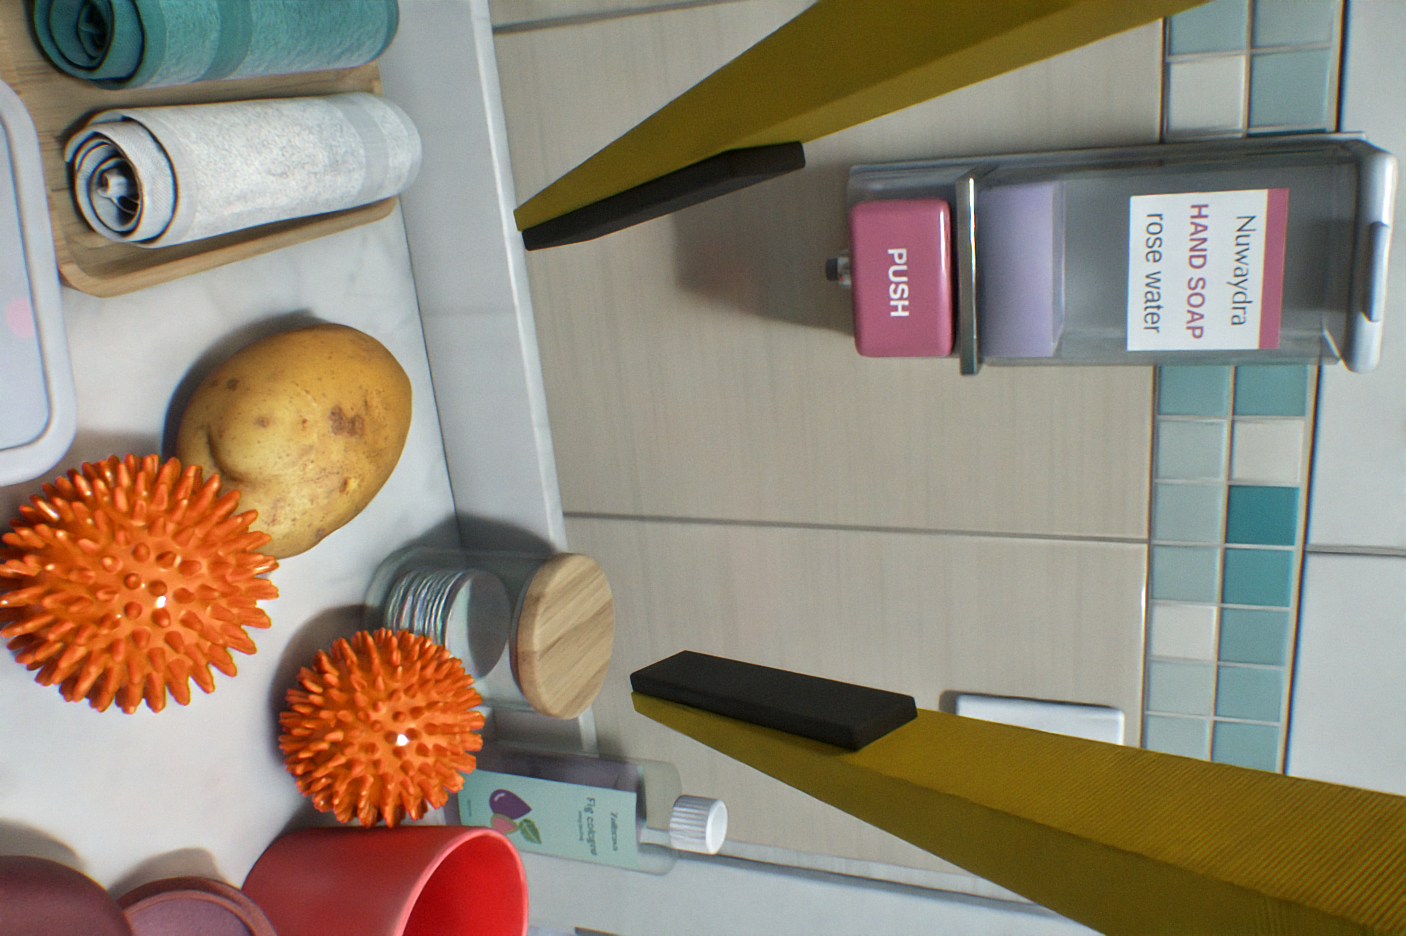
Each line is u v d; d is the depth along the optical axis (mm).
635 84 533
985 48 61
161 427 446
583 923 733
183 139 388
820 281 534
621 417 598
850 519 571
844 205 518
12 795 390
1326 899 58
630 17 523
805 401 558
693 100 80
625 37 527
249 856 497
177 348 452
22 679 393
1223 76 446
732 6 505
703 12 510
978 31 59
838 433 557
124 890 435
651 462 600
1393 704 506
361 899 457
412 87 556
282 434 423
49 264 331
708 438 584
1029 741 83
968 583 560
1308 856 62
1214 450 496
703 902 690
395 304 582
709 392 574
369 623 570
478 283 581
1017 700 567
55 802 406
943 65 64
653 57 526
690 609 623
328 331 464
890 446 550
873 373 540
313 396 433
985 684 575
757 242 538
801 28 69
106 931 369
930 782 80
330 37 453
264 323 496
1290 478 489
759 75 74
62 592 348
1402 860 59
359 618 563
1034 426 522
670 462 596
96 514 349
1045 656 559
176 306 451
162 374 446
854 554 577
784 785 642
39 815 400
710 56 516
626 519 620
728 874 675
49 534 351
